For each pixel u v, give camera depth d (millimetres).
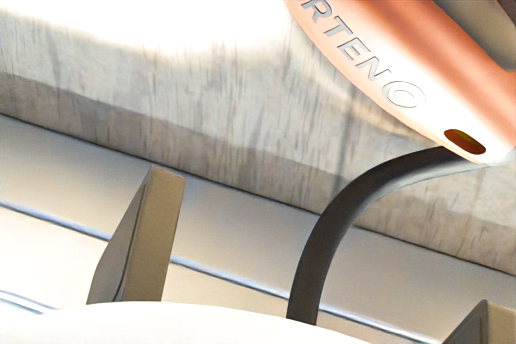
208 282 276
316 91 255
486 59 204
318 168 275
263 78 257
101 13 258
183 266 278
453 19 200
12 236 280
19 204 285
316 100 257
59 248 279
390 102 209
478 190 262
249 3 241
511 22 210
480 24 203
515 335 148
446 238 280
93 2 256
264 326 115
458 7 200
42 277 274
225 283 276
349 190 249
